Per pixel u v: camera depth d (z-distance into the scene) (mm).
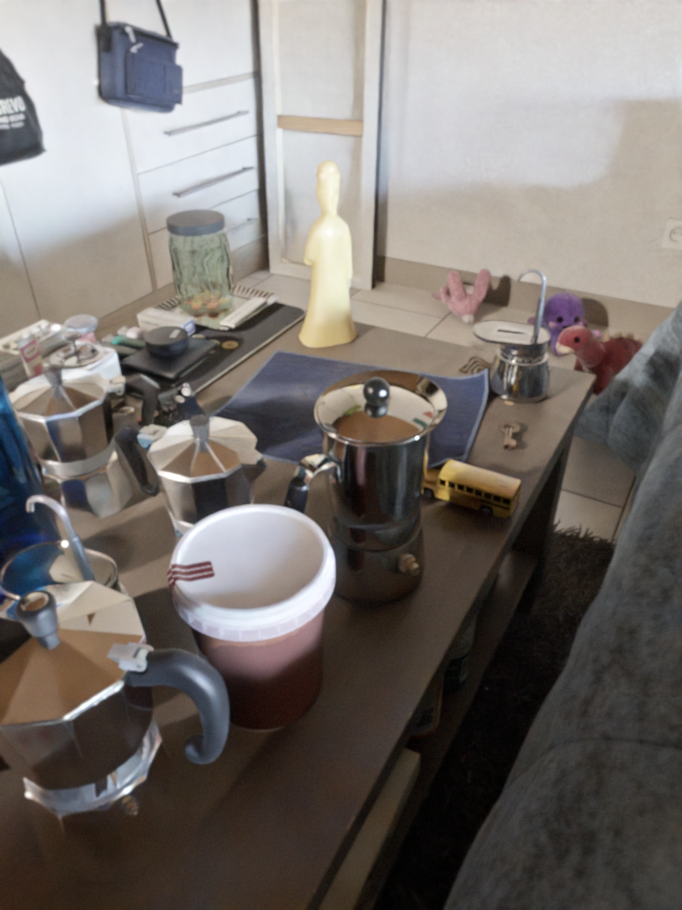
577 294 2141
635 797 392
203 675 376
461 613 636
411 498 588
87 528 737
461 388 956
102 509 744
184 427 637
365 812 507
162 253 2106
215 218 1095
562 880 371
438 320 2195
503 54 1908
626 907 346
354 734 539
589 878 365
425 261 2344
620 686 467
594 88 1844
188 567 487
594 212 2003
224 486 595
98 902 445
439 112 2070
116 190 1886
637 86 1795
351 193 2292
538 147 1986
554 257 2126
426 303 2303
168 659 373
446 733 875
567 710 484
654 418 1217
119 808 425
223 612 450
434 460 822
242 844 473
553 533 1368
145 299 2098
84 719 363
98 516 743
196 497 596
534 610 1220
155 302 2139
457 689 912
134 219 1971
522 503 761
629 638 497
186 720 550
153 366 974
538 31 1839
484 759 974
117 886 453
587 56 1814
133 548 711
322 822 484
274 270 2524
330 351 1057
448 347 1063
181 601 467
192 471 586
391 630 621
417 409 565
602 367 1776
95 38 1700
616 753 420
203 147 2132
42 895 449
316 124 2199
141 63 1711
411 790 815
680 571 531
